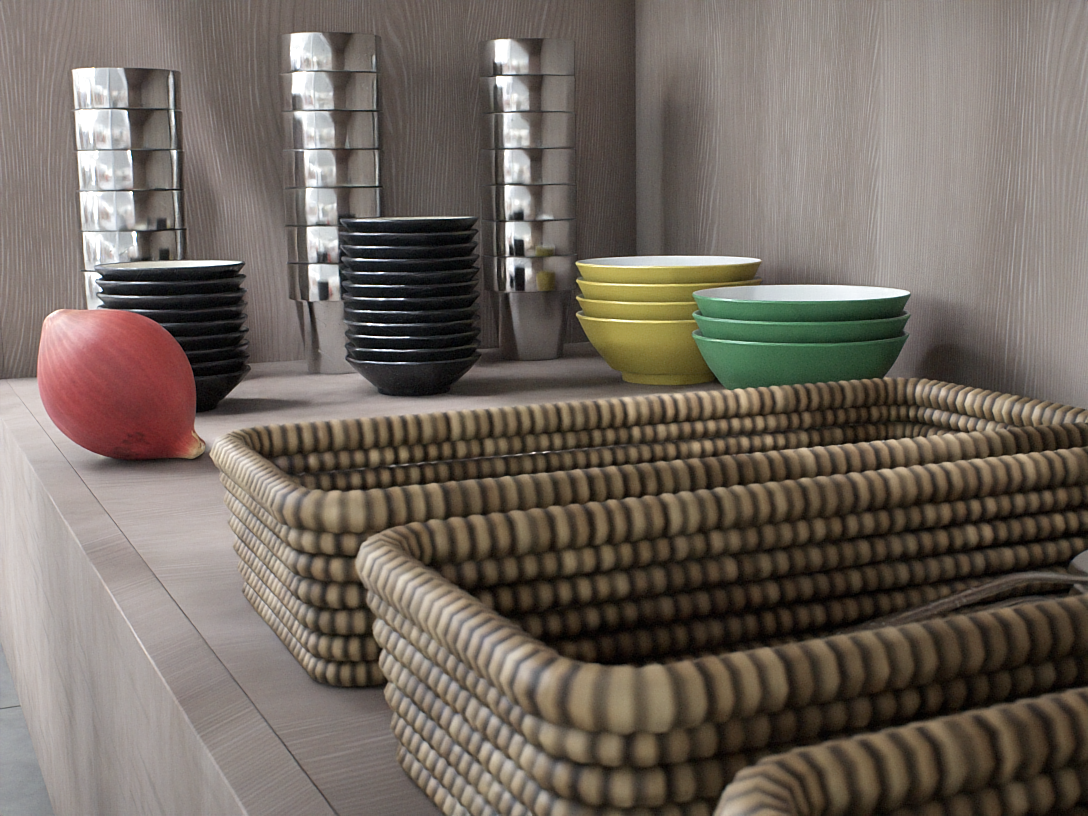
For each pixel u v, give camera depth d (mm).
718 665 245
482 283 1192
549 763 252
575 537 361
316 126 1013
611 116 1219
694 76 1138
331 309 1037
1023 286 832
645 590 370
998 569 417
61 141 1045
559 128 1083
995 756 216
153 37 1061
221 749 356
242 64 1089
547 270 1093
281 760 349
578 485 404
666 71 1176
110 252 968
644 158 1220
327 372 1052
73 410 700
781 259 1049
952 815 214
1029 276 827
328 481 497
